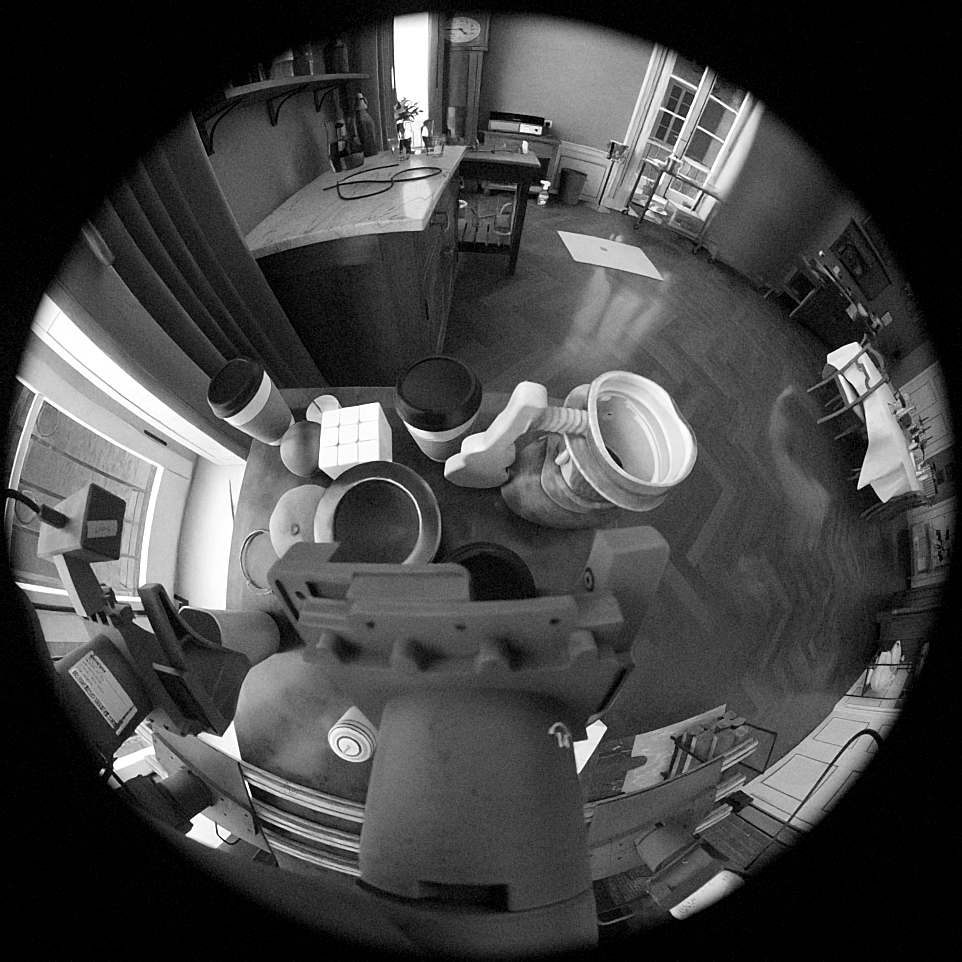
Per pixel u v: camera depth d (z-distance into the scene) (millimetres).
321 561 75
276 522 210
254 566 256
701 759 572
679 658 927
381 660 62
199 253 241
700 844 82
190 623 156
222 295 351
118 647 57
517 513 277
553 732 54
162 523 547
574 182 1692
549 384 1233
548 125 1224
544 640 61
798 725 728
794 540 1105
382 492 230
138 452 441
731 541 1082
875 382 784
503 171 837
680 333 1444
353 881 119
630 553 73
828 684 794
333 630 62
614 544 75
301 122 304
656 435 197
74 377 181
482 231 1308
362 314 646
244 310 408
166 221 131
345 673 62
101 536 53
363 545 238
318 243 418
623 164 1483
